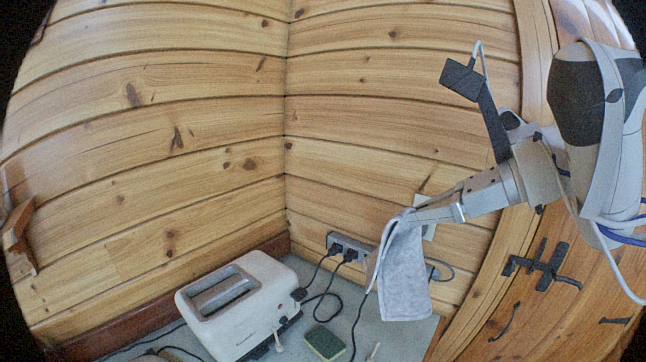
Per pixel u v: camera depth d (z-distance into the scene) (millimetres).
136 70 288
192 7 328
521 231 374
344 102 574
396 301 330
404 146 518
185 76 399
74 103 176
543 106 283
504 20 276
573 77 59
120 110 289
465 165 445
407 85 469
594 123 54
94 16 121
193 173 492
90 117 226
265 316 426
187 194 488
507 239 399
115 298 308
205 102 469
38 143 103
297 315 546
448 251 516
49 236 145
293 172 747
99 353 193
